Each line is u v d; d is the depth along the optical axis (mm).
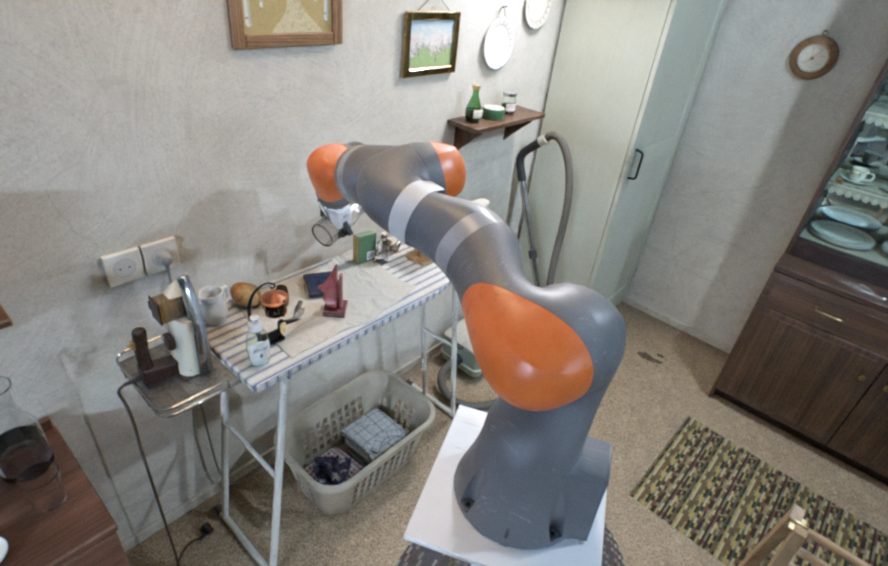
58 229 1138
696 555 1868
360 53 1538
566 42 2232
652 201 2775
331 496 1729
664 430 2365
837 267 2150
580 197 2454
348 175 1078
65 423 1341
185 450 1688
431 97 1846
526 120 2101
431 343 2605
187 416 1634
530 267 2804
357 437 1992
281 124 1442
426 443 2166
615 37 2090
